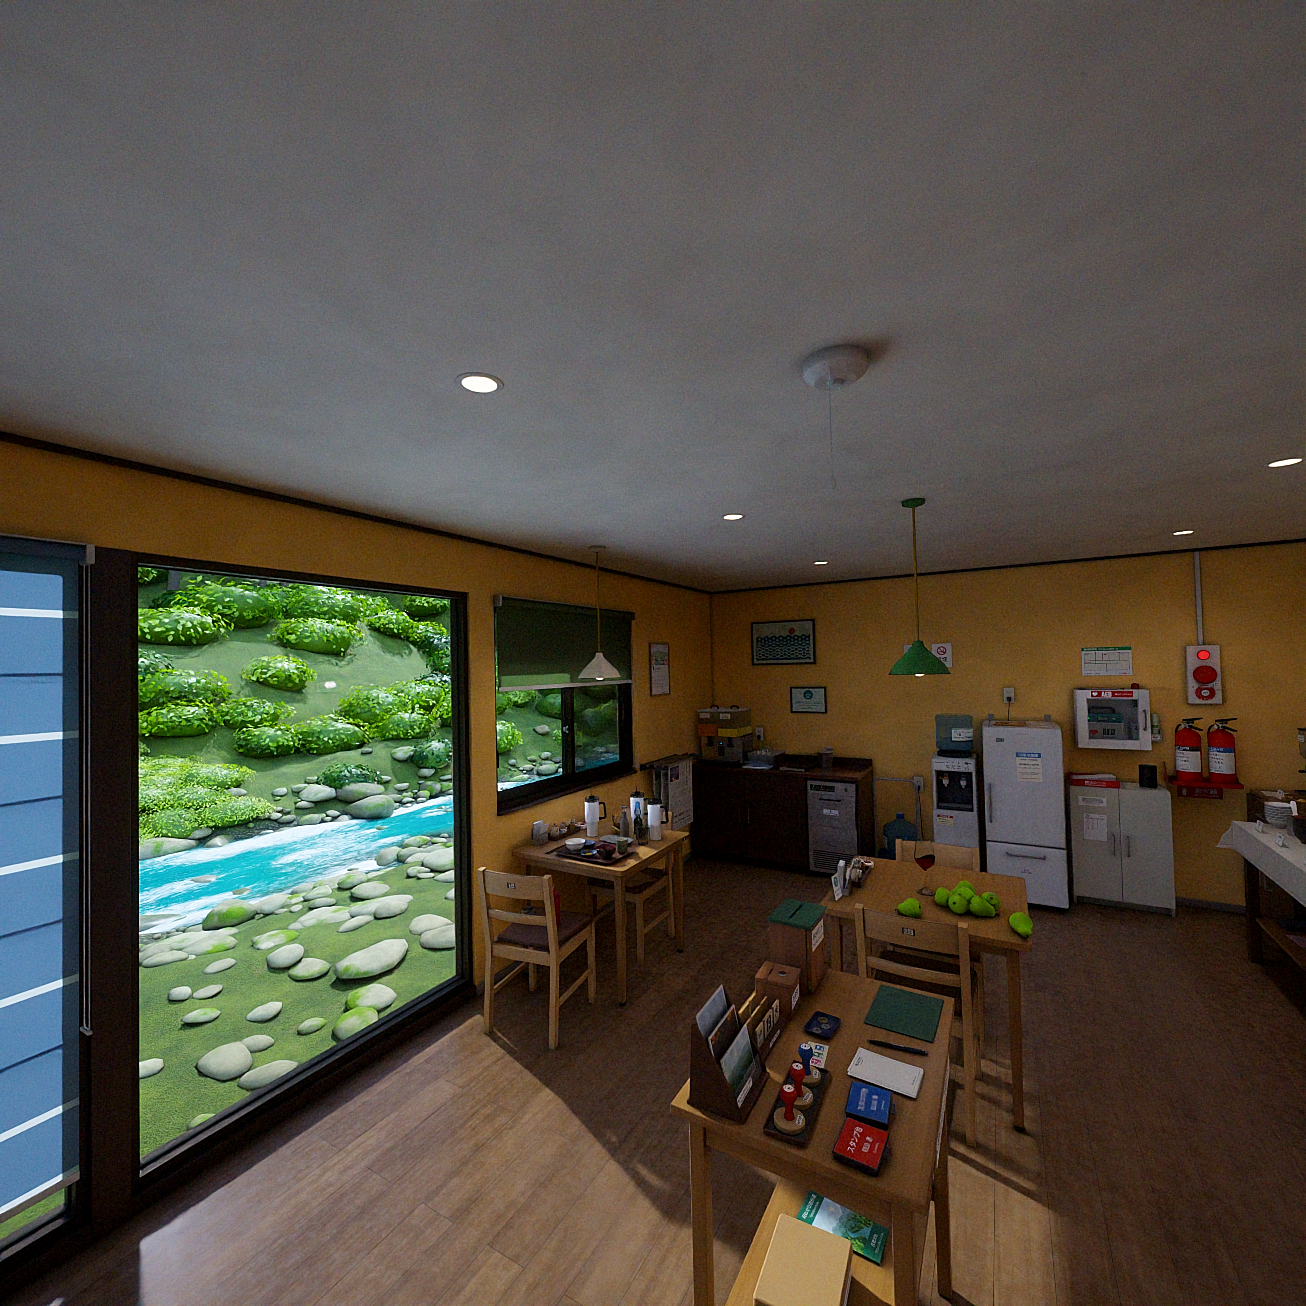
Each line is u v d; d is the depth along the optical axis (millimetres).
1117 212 988
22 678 1789
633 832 3780
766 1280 1348
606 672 3524
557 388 1562
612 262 1080
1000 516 3096
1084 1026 2856
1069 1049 2692
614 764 4527
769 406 1703
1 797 1744
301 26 674
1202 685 4115
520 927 3060
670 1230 1875
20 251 1018
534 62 721
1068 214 989
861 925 2357
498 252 1048
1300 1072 2510
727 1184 2035
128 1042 1968
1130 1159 2098
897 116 804
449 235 1004
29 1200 1759
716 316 1256
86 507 1924
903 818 4912
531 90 755
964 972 2182
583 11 666
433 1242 1854
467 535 3243
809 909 1851
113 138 809
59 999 1834
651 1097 2454
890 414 1778
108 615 1959
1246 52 729
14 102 755
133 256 1036
